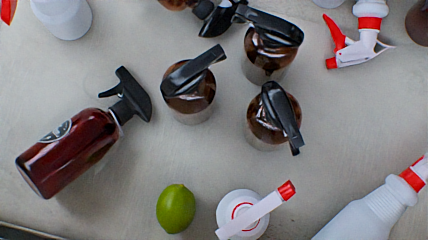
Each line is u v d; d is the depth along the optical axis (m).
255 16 0.764
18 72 0.980
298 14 0.993
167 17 0.989
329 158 0.964
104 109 0.968
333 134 0.967
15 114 0.970
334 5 0.977
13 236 1.025
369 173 0.960
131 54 0.980
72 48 0.984
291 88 0.973
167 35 0.985
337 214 0.904
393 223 0.877
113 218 0.953
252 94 0.971
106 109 0.968
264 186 0.958
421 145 0.966
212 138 0.965
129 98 0.944
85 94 0.973
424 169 0.870
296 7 0.992
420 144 0.966
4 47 0.986
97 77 0.976
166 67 0.978
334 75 0.975
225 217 0.792
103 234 0.951
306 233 0.951
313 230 0.952
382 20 0.986
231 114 0.968
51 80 0.977
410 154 0.964
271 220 0.952
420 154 0.964
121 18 0.988
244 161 0.961
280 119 0.751
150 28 0.986
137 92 0.952
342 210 0.899
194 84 0.779
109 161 0.960
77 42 0.985
